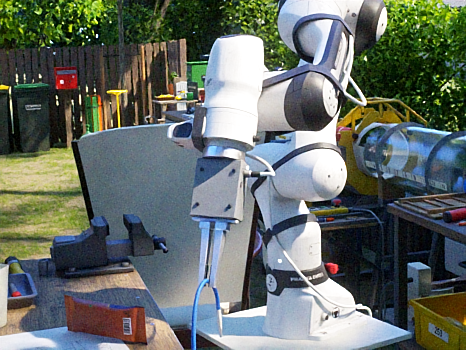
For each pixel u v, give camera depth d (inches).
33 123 463.70
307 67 50.34
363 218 152.16
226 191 48.10
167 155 100.45
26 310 71.44
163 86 506.95
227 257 106.36
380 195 156.33
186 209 103.32
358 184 167.80
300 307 65.45
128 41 550.84
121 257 86.83
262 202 66.45
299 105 49.52
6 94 457.25
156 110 378.41
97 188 100.41
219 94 48.74
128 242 84.57
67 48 489.06
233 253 106.34
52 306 72.38
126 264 82.93
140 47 478.85
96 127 475.46
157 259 104.81
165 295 106.45
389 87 395.70
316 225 66.44
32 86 458.57
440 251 160.54
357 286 162.62
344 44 55.21
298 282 65.32
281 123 51.11
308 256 65.46
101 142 98.42
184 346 109.36
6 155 453.09
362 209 155.39
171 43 484.91
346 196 177.98
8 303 71.42
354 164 167.00
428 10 396.74
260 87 49.81
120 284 78.65
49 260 88.87
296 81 49.92
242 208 48.66
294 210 66.91
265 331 67.26
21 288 77.94
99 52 473.35
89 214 101.42
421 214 116.09
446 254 108.19
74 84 468.99
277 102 50.43
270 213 65.18
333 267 67.37
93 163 99.20
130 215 86.61
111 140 98.54
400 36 384.64
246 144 48.72
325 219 150.66
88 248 82.75
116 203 101.49
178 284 106.31
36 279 81.40
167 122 296.94
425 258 169.97
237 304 109.86
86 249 82.72
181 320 109.67
